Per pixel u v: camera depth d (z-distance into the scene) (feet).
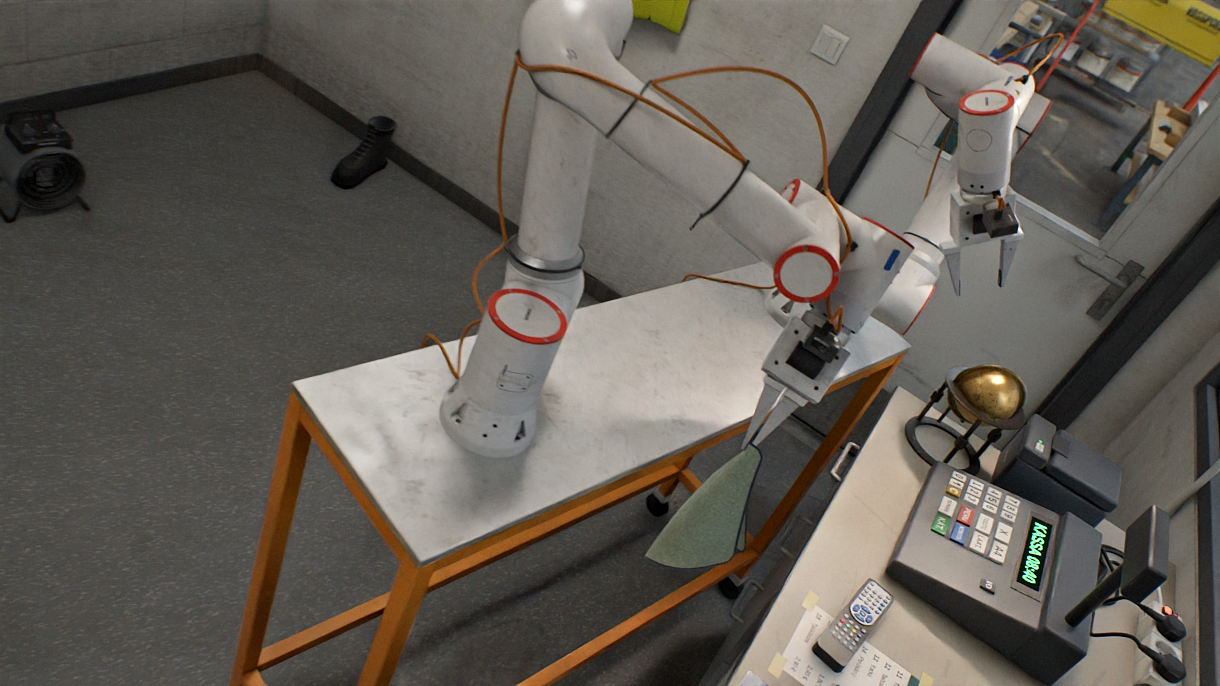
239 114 11.841
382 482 4.208
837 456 10.827
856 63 8.957
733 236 3.817
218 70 12.234
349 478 4.279
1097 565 5.285
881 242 4.070
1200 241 8.091
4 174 8.840
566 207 4.367
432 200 11.913
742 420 5.493
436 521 4.150
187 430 7.916
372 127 11.477
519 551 8.188
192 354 8.570
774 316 6.465
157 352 8.442
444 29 11.112
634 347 5.655
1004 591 4.969
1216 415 7.397
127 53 10.943
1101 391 9.021
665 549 4.702
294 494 4.911
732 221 3.740
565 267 4.548
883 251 4.072
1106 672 5.139
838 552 5.107
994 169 4.842
